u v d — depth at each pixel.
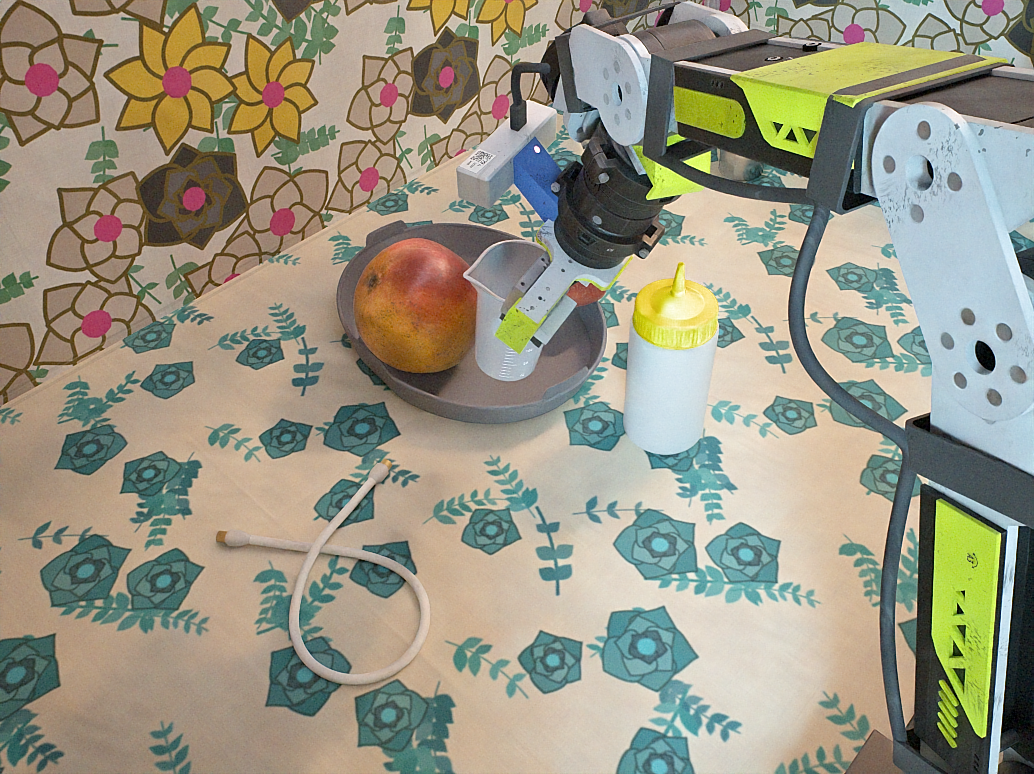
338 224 1.096
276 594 0.714
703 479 0.783
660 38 0.442
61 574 0.736
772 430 0.822
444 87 1.130
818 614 0.683
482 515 0.764
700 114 0.393
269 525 0.765
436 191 1.143
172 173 0.904
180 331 0.958
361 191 1.108
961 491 0.315
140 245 0.916
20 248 0.825
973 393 0.293
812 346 0.903
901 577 0.704
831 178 0.317
